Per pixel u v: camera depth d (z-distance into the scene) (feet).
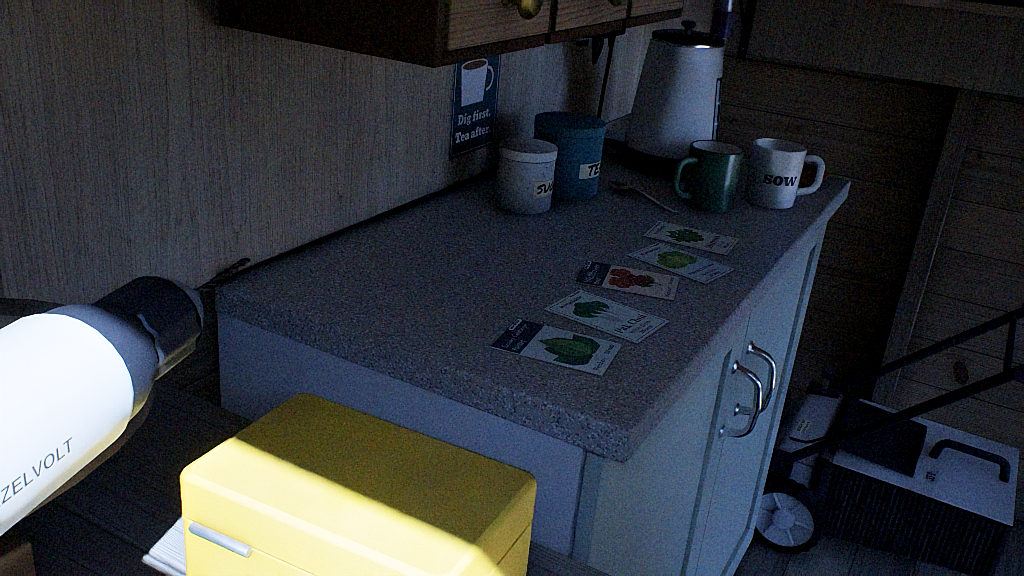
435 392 2.895
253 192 3.247
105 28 2.558
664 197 4.661
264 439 1.761
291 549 1.571
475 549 1.528
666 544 3.934
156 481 2.093
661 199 4.626
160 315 1.267
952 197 7.077
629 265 3.757
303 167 3.446
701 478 4.193
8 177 2.424
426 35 2.525
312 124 3.426
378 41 2.608
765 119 7.582
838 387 7.364
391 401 3.017
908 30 6.629
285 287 3.271
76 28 2.481
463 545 1.530
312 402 1.898
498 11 2.739
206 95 2.940
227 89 3.011
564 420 2.682
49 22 2.409
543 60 4.930
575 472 2.738
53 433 1.019
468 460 1.756
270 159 3.278
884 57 6.759
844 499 6.485
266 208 3.328
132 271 2.868
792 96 7.422
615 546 3.177
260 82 3.133
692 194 4.494
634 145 5.057
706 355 3.173
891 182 7.257
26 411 0.996
